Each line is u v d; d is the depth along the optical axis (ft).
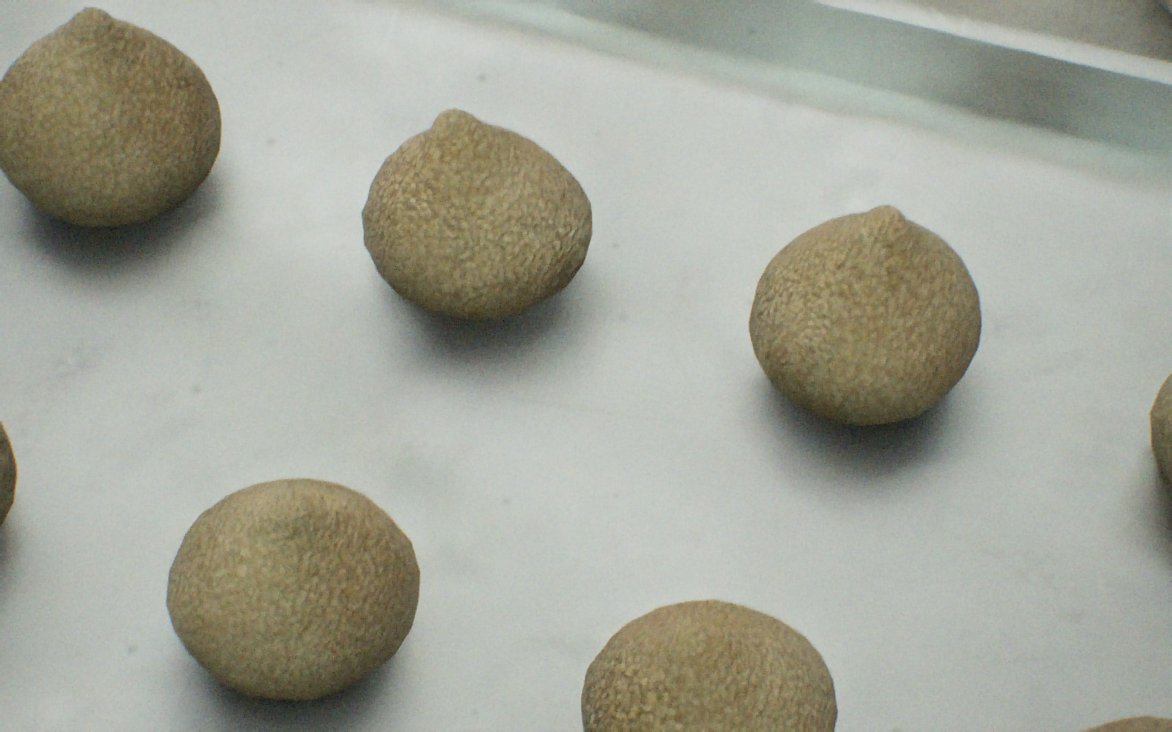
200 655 1.344
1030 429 1.474
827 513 1.448
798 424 1.476
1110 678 1.399
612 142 1.572
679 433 1.474
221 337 1.506
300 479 1.349
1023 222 1.542
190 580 1.324
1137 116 1.532
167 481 1.460
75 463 1.466
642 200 1.551
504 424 1.477
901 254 1.357
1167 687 1.397
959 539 1.440
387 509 1.451
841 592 1.425
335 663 1.330
